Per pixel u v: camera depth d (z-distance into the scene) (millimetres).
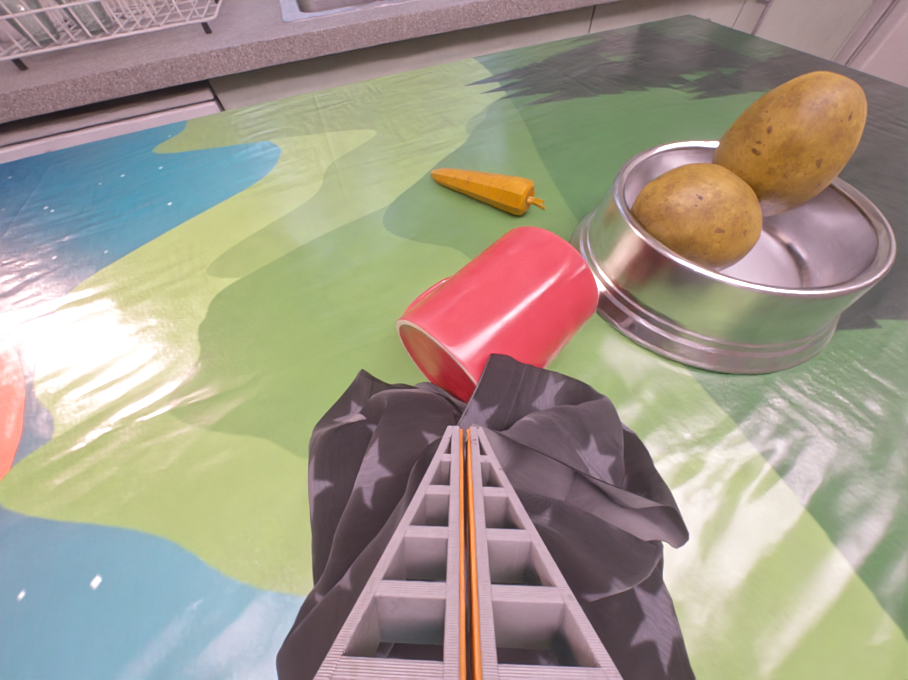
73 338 268
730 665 140
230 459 204
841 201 220
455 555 68
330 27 615
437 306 164
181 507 190
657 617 142
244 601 164
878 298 242
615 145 382
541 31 771
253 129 465
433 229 317
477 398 147
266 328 261
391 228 321
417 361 212
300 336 255
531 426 134
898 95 414
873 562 156
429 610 62
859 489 174
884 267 177
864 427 192
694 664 141
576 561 130
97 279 307
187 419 221
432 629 65
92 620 162
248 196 369
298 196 363
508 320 158
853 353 218
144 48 623
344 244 312
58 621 163
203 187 386
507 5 678
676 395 210
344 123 457
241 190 377
